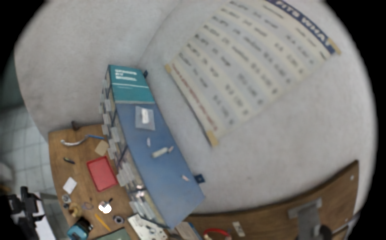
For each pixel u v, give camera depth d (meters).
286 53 0.129
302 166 0.149
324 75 0.084
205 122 0.290
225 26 0.192
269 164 0.202
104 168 0.568
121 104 0.305
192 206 0.283
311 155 0.134
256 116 0.210
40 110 0.257
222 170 0.285
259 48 0.164
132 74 0.387
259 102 0.196
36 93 0.184
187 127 0.340
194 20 0.244
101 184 0.508
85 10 0.111
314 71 0.100
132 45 0.372
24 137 0.434
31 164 0.457
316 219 0.070
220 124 0.264
